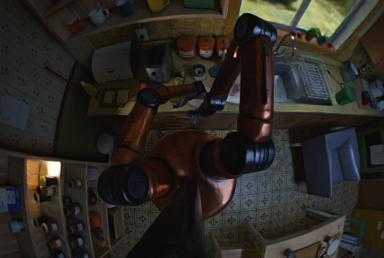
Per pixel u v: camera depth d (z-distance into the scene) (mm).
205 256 67
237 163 320
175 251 61
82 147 1365
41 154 805
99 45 1069
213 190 473
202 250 70
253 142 318
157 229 82
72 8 617
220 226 1572
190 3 622
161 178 428
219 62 1114
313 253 734
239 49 359
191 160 500
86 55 1160
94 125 1607
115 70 1031
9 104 502
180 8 659
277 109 987
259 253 1400
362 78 1026
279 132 1835
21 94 605
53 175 737
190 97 781
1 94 424
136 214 1663
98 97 1100
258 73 294
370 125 1260
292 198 1579
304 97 1004
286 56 1109
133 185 328
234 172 329
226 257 1084
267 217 1548
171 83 1084
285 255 768
